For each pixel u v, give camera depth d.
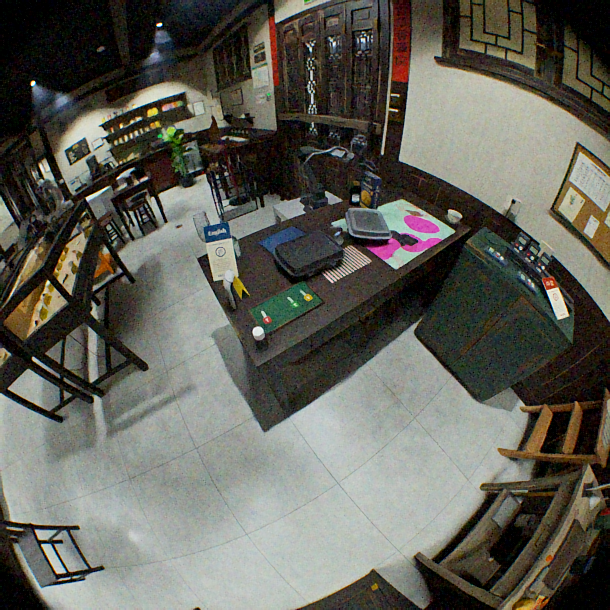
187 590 0.465
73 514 0.581
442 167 0.998
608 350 0.375
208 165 4.241
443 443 1.036
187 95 2.755
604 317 0.395
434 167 1.044
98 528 0.594
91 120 1.889
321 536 0.783
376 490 0.927
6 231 1.652
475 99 0.549
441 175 1.037
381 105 1.020
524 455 0.701
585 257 0.449
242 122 2.583
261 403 1.278
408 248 0.893
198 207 2.915
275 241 0.941
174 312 1.727
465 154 0.823
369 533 0.768
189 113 3.093
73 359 1.431
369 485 0.950
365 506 0.876
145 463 0.996
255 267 0.846
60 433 0.981
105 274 2.156
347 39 0.751
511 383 0.840
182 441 1.115
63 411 1.109
